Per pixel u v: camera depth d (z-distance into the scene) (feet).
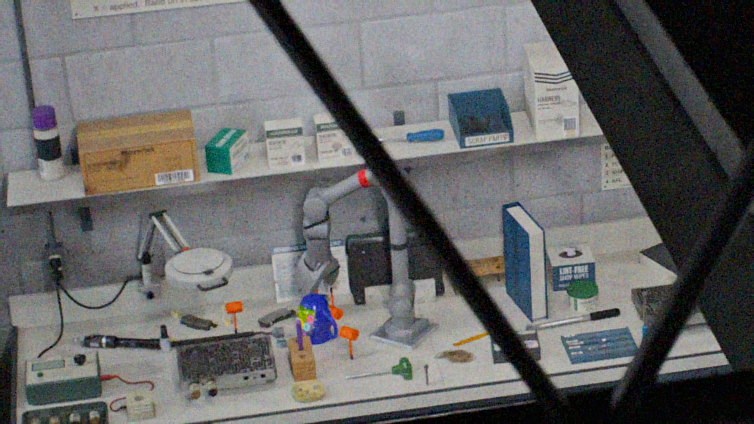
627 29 6.471
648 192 5.718
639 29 6.358
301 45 2.439
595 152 20.219
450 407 18.719
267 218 19.783
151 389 18.640
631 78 6.226
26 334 19.560
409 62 19.389
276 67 19.126
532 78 18.986
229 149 18.585
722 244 2.675
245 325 19.614
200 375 18.461
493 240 20.321
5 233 19.269
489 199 20.199
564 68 18.880
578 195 20.391
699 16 6.145
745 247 5.276
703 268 2.691
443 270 2.617
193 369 18.540
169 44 18.809
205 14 18.752
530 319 19.524
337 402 18.413
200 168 18.845
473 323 19.544
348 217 19.962
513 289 19.795
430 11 19.219
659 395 2.838
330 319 19.118
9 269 19.436
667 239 5.499
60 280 19.280
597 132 19.276
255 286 19.989
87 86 18.809
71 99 18.831
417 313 19.730
